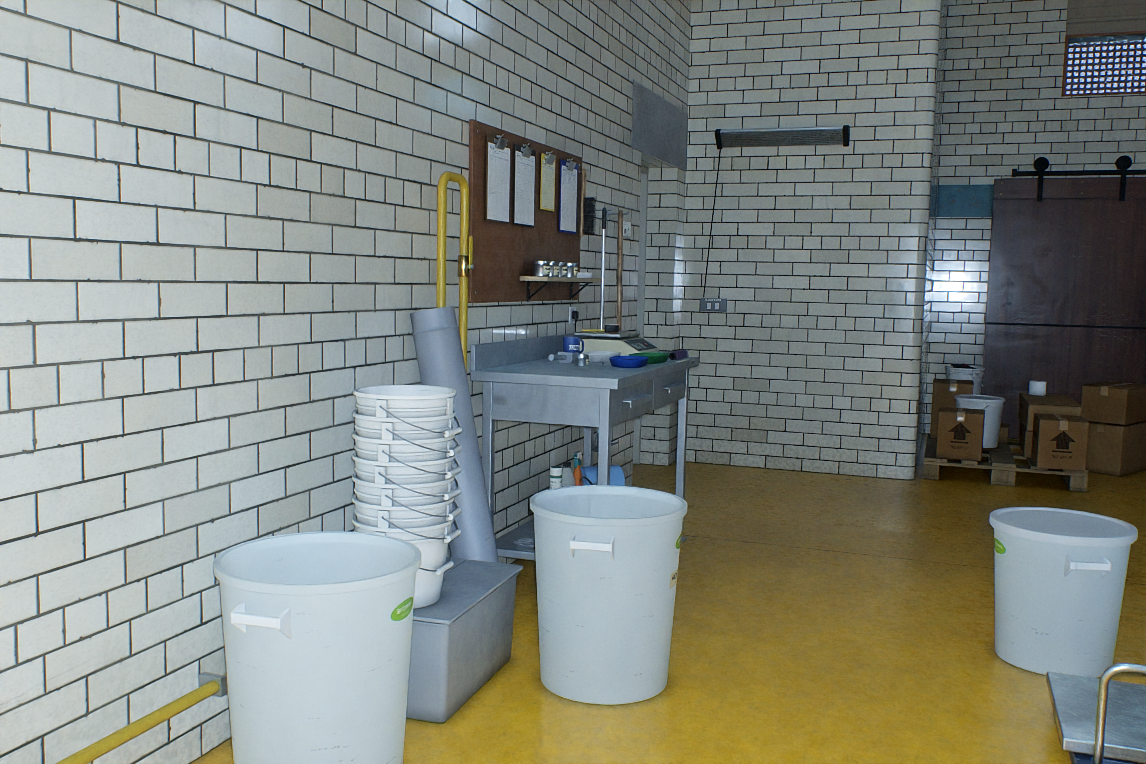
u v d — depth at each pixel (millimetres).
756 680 3286
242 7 2675
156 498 2480
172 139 2464
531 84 4486
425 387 3106
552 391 3916
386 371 3462
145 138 2382
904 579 4460
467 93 3913
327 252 3098
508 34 4232
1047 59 8384
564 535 3028
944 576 4521
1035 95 8437
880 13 6576
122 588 2392
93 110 2235
